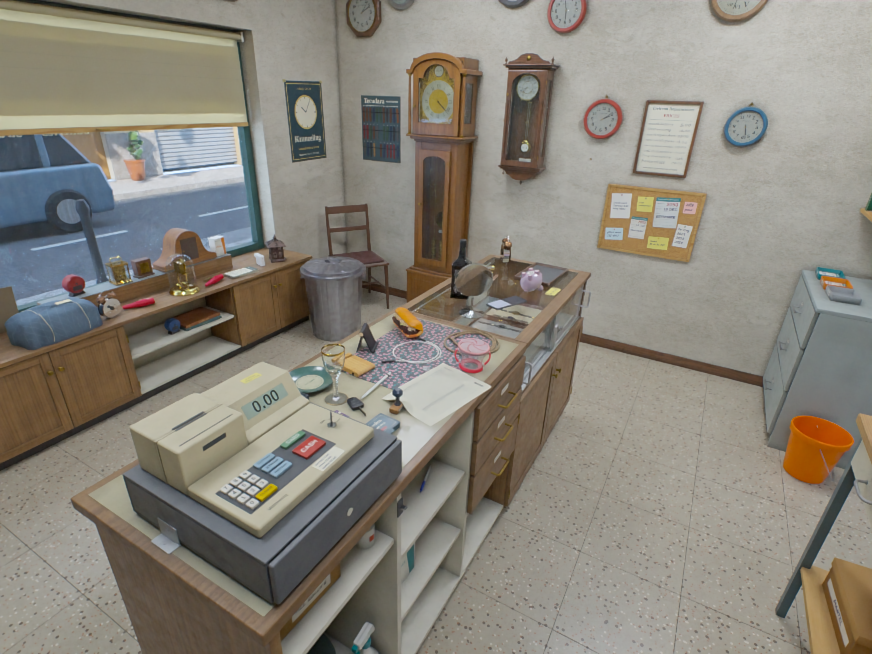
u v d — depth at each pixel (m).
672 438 2.856
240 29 3.395
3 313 2.537
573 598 1.918
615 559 2.088
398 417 1.418
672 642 1.773
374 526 1.301
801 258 3.036
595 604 1.898
